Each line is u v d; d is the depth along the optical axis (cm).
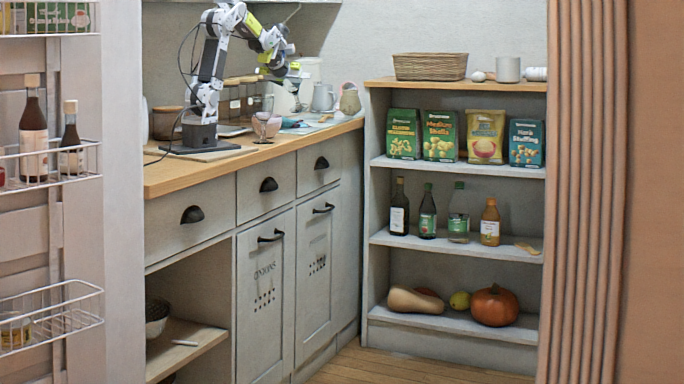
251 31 241.3
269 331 239.3
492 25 291.0
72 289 149.3
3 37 128.7
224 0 234.4
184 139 224.1
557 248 106.3
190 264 228.2
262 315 235.5
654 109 100.6
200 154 215.4
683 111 98.2
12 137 141.5
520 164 263.3
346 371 268.2
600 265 102.4
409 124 286.9
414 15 309.4
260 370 234.4
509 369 256.7
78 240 150.7
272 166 240.0
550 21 107.6
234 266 221.0
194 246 204.1
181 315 229.8
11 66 141.2
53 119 146.9
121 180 166.1
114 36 165.4
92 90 154.3
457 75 276.7
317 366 269.9
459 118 295.3
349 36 325.8
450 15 300.8
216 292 222.8
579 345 103.4
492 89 262.4
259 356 233.9
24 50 143.3
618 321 102.0
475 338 264.6
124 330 165.6
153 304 235.9
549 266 106.5
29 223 142.9
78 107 151.7
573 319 104.5
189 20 280.6
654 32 100.8
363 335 288.9
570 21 106.4
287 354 248.1
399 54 296.4
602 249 102.3
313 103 307.5
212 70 226.2
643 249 100.6
